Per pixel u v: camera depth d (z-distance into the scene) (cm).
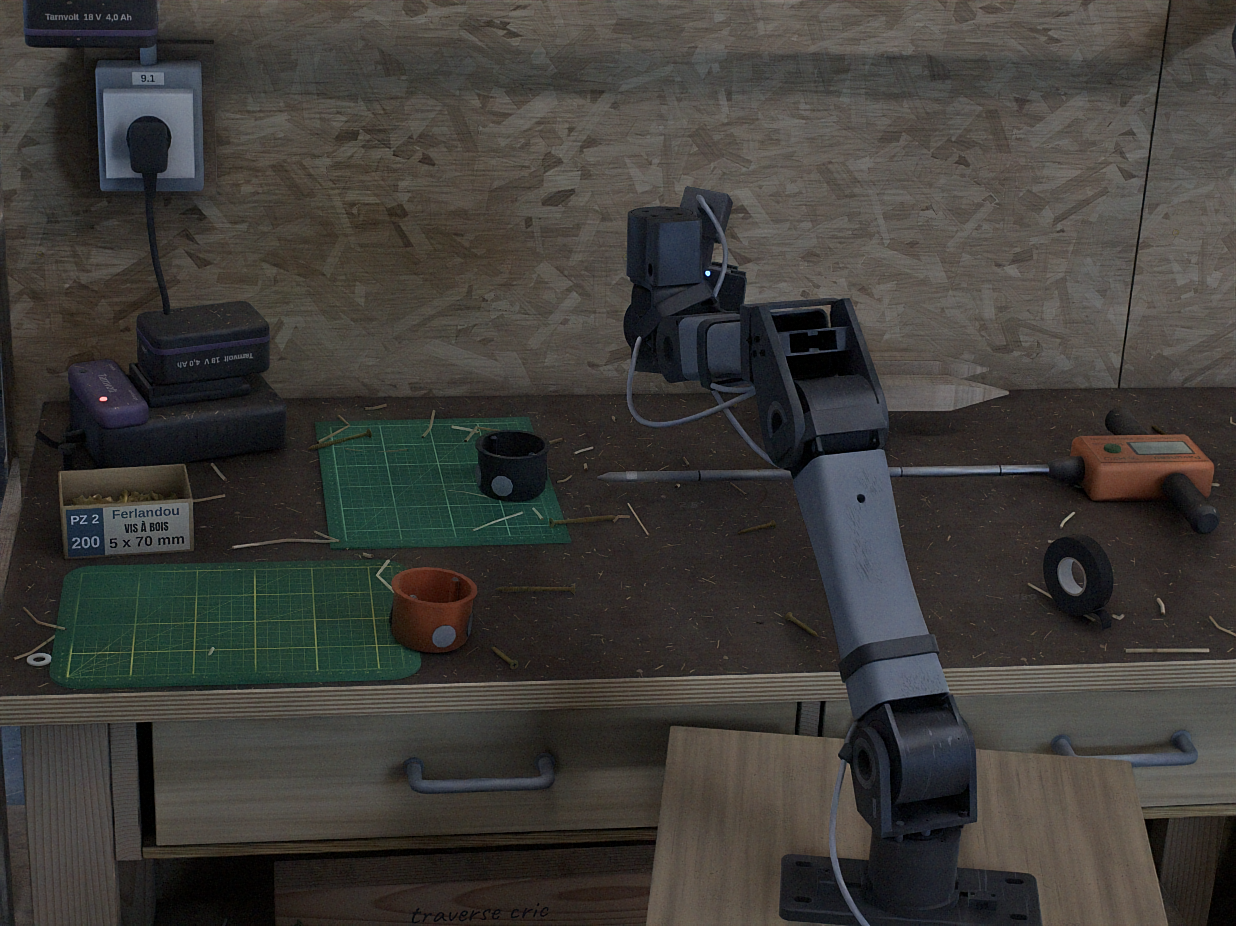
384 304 247.1
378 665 195.3
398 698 193.4
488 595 208.7
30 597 204.4
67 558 211.4
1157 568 219.7
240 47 234.3
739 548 219.8
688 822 183.8
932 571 217.0
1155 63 248.5
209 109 234.5
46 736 192.8
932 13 242.9
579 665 197.5
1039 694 204.7
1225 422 254.1
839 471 176.2
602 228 247.1
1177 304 260.0
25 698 188.7
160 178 232.9
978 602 211.6
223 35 233.6
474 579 211.5
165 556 213.0
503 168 243.1
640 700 196.7
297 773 197.5
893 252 252.8
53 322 242.8
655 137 244.0
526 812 202.1
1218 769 210.5
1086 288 257.6
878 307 255.1
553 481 232.0
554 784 201.4
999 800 188.8
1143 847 183.2
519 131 241.8
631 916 265.2
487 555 216.1
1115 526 228.0
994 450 244.1
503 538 219.0
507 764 200.0
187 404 231.9
